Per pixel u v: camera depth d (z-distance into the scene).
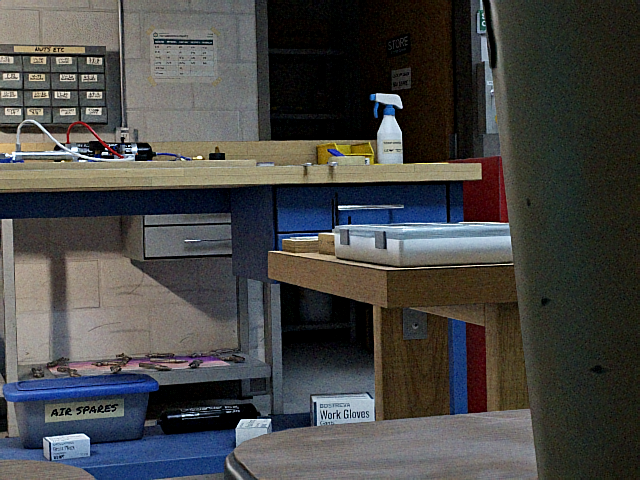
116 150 3.069
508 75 0.091
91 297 4.749
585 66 0.087
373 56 6.089
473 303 1.355
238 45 4.923
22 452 2.968
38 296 4.682
